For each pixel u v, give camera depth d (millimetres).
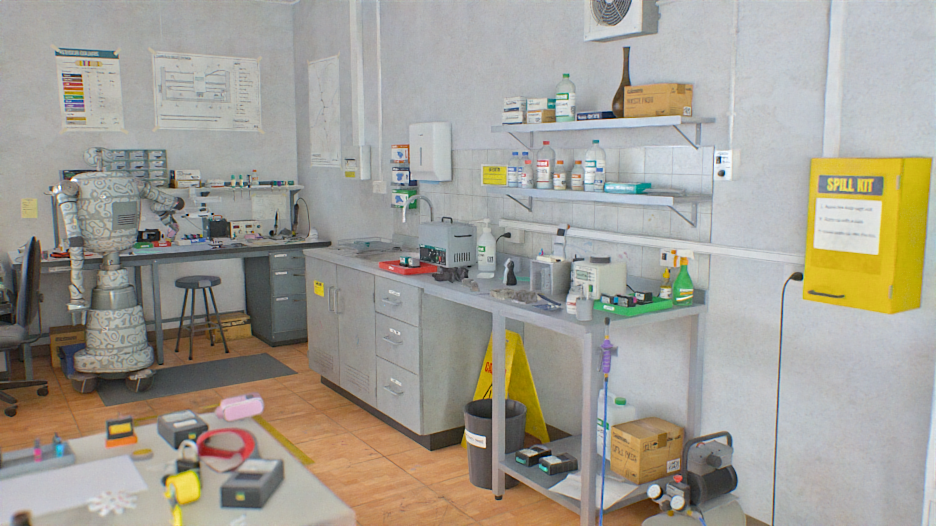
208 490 1519
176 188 5755
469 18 4175
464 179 4328
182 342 5951
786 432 2725
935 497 1960
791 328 2676
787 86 2616
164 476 1528
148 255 5152
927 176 2235
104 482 1548
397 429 4029
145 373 4642
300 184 6455
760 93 2706
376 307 3968
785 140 2638
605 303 2840
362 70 5302
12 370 5191
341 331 4372
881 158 2190
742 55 2755
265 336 5873
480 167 4185
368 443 3855
